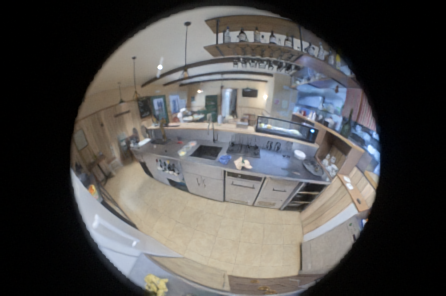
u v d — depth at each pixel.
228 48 0.668
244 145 1.420
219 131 1.441
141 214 1.167
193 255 0.823
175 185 1.692
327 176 0.819
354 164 0.500
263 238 1.023
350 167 0.544
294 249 0.776
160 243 0.819
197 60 1.657
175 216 1.283
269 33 0.519
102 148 1.542
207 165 1.045
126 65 0.710
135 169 2.148
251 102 5.084
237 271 0.663
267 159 1.132
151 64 1.189
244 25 0.435
